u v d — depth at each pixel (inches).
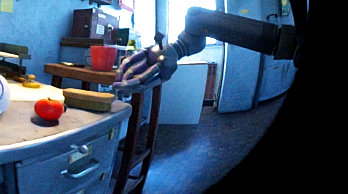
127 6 92.28
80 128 13.09
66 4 65.09
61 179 11.86
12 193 8.00
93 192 14.96
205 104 94.55
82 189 13.56
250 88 65.52
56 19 61.10
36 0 55.76
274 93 50.77
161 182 28.26
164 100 80.37
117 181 19.85
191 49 19.66
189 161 35.67
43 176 10.59
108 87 53.49
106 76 26.65
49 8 59.29
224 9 104.36
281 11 69.76
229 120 58.50
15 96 19.84
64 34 63.18
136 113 23.43
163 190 23.79
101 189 16.25
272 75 57.65
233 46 81.02
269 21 75.77
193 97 73.58
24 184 9.10
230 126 51.08
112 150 18.35
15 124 11.93
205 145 43.12
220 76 87.06
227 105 72.24
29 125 12.26
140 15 141.18
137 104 23.87
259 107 55.00
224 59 96.45
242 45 14.09
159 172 34.11
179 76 80.33
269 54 10.95
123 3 89.30
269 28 11.53
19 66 29.55
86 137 13.32
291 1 6.57
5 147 8.23
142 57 20.82
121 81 18.99
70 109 17.87
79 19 62.17
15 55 33.95
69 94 19.53
